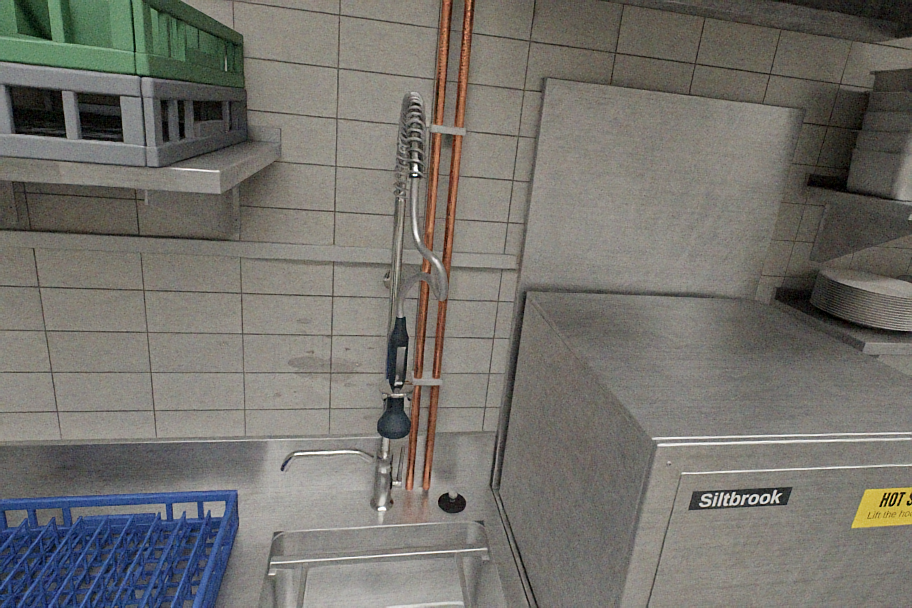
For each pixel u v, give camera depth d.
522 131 1.206
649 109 1.210
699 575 0.785
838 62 1.293
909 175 1.150
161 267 1.155
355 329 1.281
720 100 1.234
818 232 1.429
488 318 1.337
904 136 1.141
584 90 1.170
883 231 1.262
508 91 1.173
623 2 1.150
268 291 1.214
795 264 1.455
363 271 1.240
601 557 0.840
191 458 1.283
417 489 1.423
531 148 1.222
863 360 1.058
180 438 1.275
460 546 1.253
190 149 0.725
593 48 1.177
